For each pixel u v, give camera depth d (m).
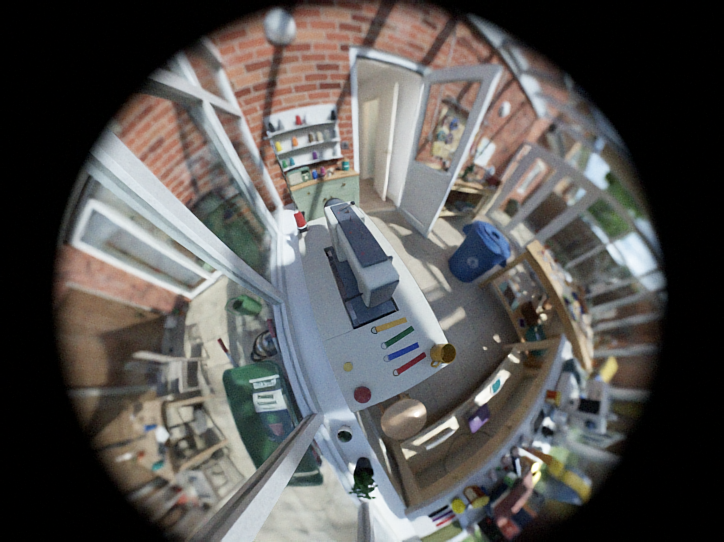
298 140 0.641
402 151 1.250
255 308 1.257
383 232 1.794
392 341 0.508
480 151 0.910
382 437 0.843
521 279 1.514
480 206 1.755
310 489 0.526
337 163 1.018
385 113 0.805
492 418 0.625
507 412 0.590
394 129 1.038
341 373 0.466
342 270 0.641
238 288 1.495
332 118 0.521
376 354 0.494
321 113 0.473
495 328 1.203
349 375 0.463
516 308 1.039
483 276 1.513
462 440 0.598
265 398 0.615
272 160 0.712
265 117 0.342
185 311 1.351
